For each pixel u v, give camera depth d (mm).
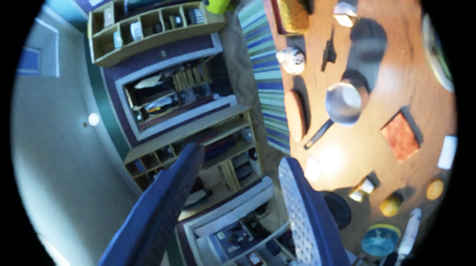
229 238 5297
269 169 2810
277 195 2927
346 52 228
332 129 357
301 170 77
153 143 2087
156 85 3162
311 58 330
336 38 233
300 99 418
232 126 2627
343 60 246
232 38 2076
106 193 1274
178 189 53
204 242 4740
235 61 2320
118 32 1250
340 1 162
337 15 162
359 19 151
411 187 105
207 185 3078
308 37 302
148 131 2228
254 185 2894
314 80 355
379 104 197
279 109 1846
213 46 2445
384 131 188
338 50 245
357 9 140
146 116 3330
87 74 1398
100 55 1321
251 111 2543
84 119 1315
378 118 208
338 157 362
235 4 1576
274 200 3189
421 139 89
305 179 69
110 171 1661
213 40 2397
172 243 1806
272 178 2839
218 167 2883
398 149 153
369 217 247
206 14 1709
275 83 1706
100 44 1298
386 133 184
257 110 2365
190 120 2588
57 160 539
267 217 4335
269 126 2223
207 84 3595
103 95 1685
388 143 181
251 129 2625
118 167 1959
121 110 1922
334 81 296
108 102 1764
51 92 539
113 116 1862
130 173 1716
